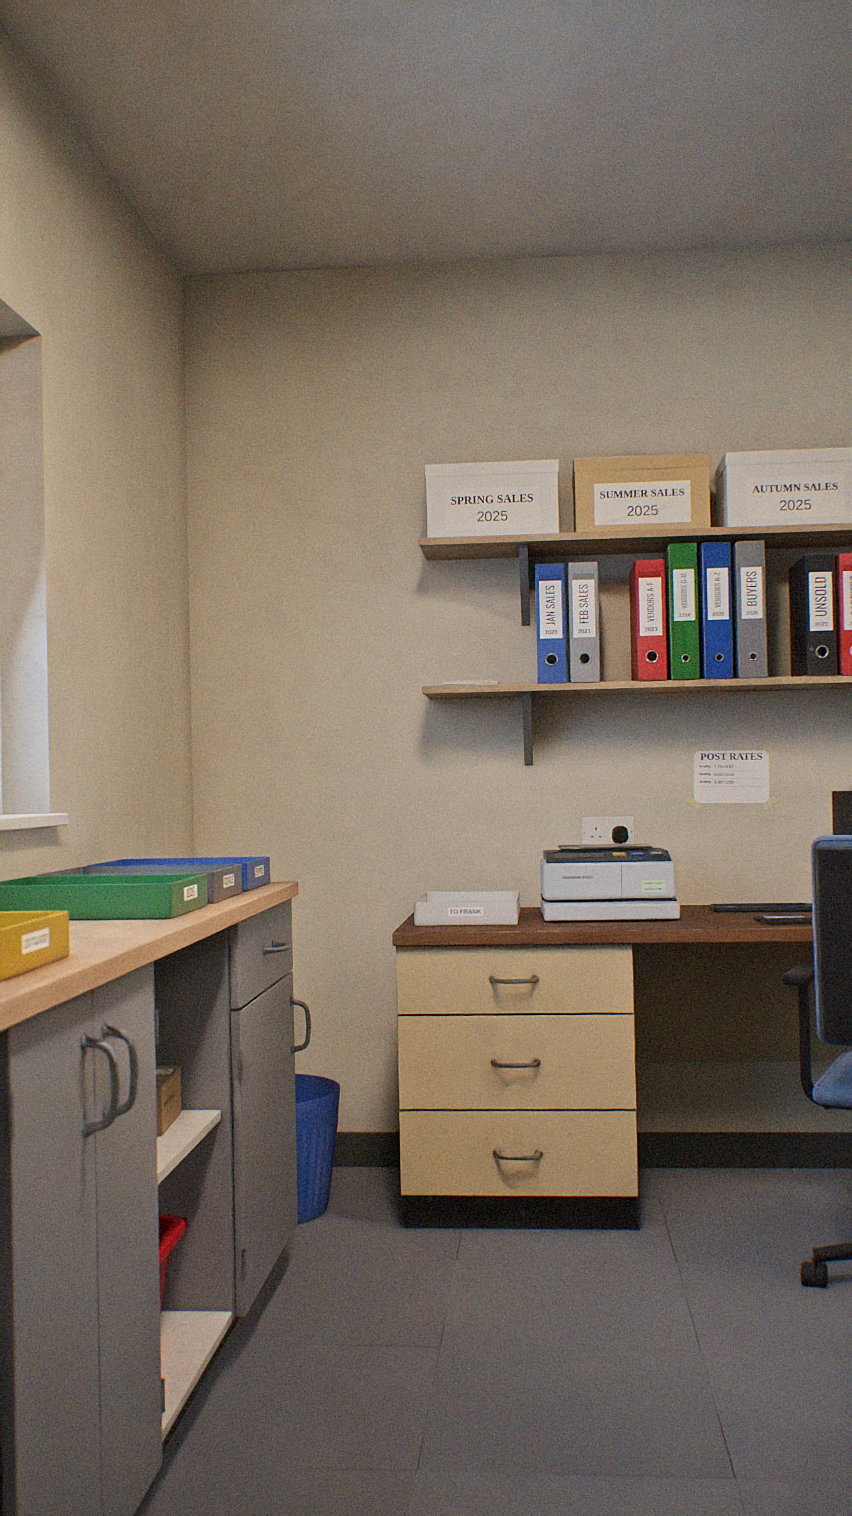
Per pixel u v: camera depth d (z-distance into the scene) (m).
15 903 2.381
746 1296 2.993
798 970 3.118
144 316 3.736
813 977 3.090
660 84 3.067
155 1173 2.086
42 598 2.949
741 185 3.599
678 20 2.810
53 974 1.680
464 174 3.500
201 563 4.144
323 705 4.108
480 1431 2.395
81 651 3.168
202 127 3.223
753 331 4.012
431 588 4.084
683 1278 3.108
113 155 3.356
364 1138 4.069
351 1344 2.780
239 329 4.141
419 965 3.436
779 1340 2.756
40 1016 1.630
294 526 4.121
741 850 3.999
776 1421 2.410
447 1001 3.429
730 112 3.203
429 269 4.094
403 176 3.505
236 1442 2.373
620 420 4.042
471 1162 3.420
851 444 3.985
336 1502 2.168
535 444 4.062
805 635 3.733
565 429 4.055
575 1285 3.079
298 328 4.126
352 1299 3.022
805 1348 2.716
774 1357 2.675
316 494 4.116
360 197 3.625
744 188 3.618
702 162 3.460
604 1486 2.200
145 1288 2.023
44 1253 1.626
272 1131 2.963
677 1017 3.995
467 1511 2.132
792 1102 3.979
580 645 3.771
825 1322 2.842
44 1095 1.637
